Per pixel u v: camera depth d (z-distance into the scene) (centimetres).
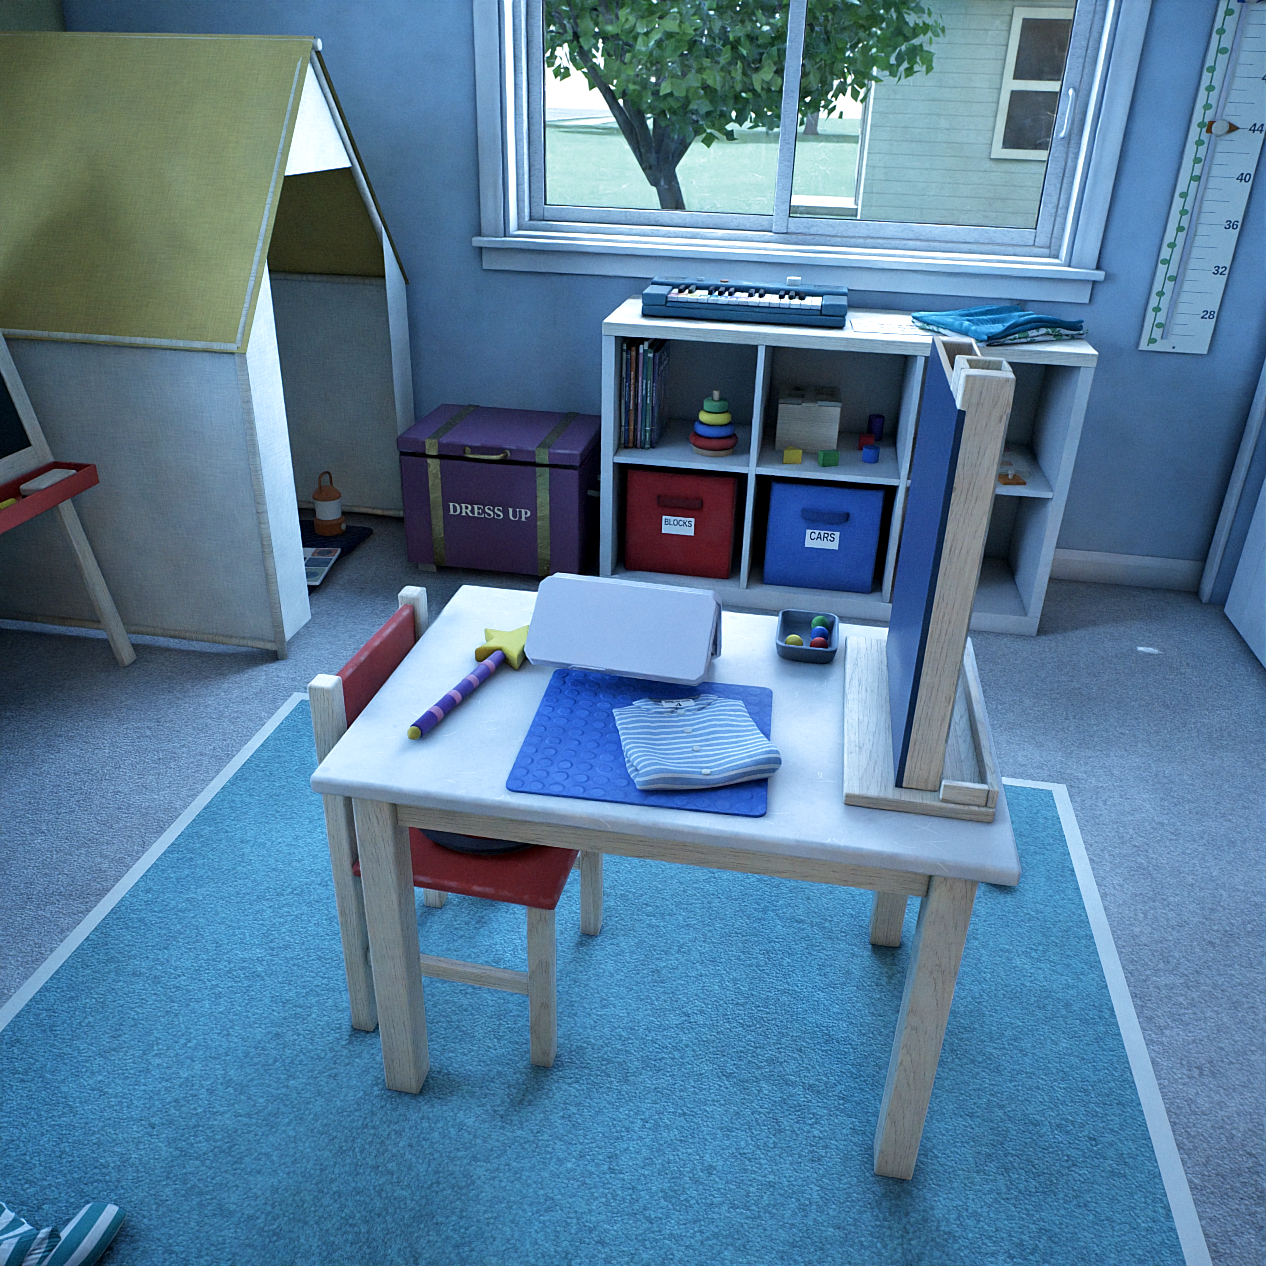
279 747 204.4
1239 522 266.4
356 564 284.0
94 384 214.7
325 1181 123.9
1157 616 268.7
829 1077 139.1
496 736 118.4
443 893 165.6
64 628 246.9
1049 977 156.1
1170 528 278.1
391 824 115.5
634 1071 139.2
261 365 212.3
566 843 113.7
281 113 214.4
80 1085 134.7
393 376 278.5
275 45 218.0
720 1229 120.0
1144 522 278.6
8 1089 133.8
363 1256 116.1
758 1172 126.5
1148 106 237.1
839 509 255.3
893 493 260.5
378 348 289.0
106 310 210.4
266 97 215.6
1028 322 232.5
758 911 167.1
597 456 279.6
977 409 90.7
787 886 172.6
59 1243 110.9
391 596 267.0
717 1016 147.9
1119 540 281.9
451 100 262.6
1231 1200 125.2
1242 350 256.0
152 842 178.8
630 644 124.2
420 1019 132.3
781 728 121.5
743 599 266.0
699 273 269.3
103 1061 138.1
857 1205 123.1
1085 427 270.6
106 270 212.0
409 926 124.5
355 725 119.6
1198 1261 118.0
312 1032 143.4
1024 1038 145.7
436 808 109.4
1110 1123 133.8
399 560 287.2
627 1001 149.9
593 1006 148.9
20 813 184.7
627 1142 129.7
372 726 119.5
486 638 137.5
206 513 223.6
